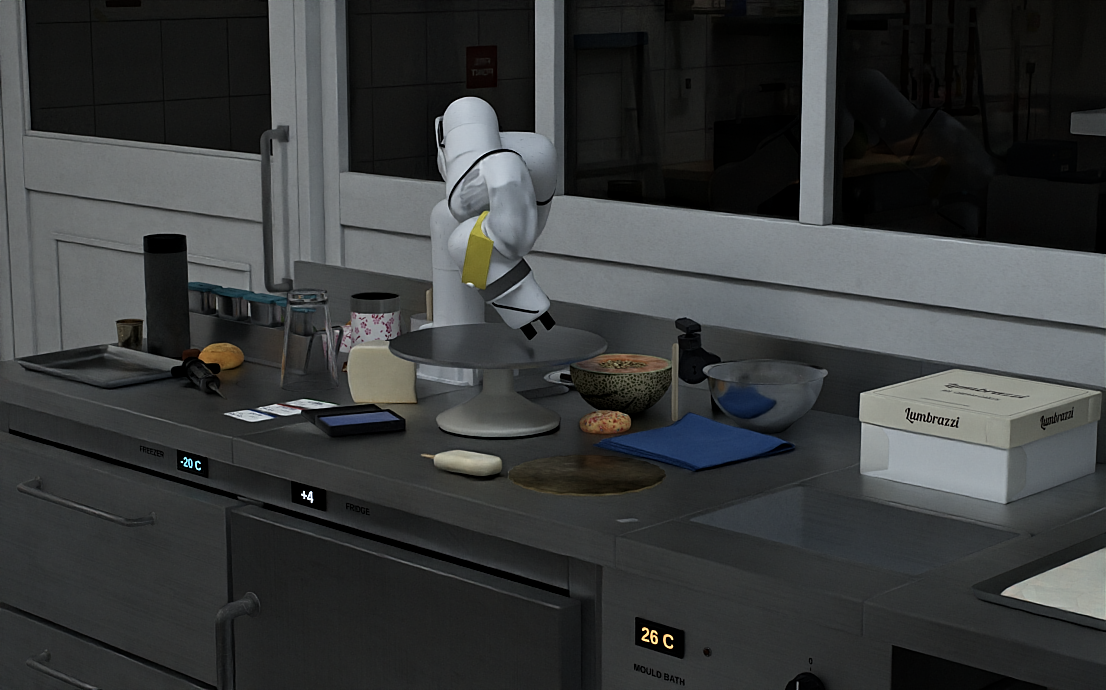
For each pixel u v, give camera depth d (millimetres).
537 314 2793
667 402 3019
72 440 3160
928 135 6517
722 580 2222
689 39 3255
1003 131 7282
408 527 2635
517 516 2432
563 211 3457
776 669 2200
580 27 3413
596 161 3430
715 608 2248
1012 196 6654
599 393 2899
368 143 5534
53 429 3193
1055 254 2820
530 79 3758
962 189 6428
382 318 3314
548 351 2782
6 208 4613
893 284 3013
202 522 2881
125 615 3051
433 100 5673
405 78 5599
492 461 2583
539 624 2432
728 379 2900
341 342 3262
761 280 3183
